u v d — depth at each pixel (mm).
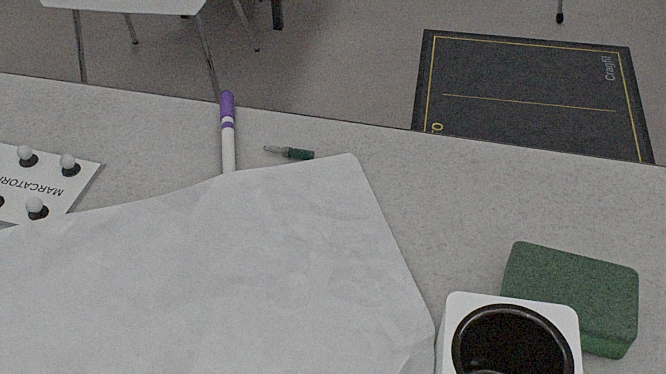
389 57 2195
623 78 2101
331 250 543
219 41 2264
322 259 537
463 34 2270
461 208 574
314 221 564
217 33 2296
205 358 478
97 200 584
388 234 553
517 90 2065
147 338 490
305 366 473
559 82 2090
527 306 397
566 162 611
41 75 2144
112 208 574
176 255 541
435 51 2205
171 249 545
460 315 393
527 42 2235
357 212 570
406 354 468
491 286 520
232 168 594
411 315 493
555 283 483
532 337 402
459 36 2262
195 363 475
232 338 489
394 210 573
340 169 603
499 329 410
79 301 512
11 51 2234
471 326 392
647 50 2210
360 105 2032
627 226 559
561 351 378
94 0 1627
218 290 518
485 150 623
